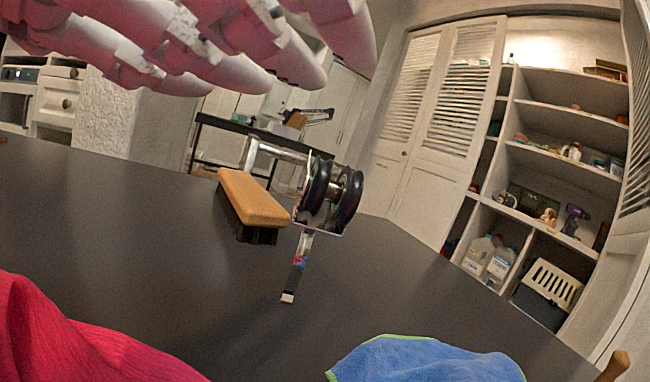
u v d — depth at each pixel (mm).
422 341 137
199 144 2942
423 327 161
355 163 1695
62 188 117
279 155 766
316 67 63
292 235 257
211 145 3074
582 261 707
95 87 231
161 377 53
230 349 91
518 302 808
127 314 75
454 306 210
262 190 248
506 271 913
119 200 161
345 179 109
